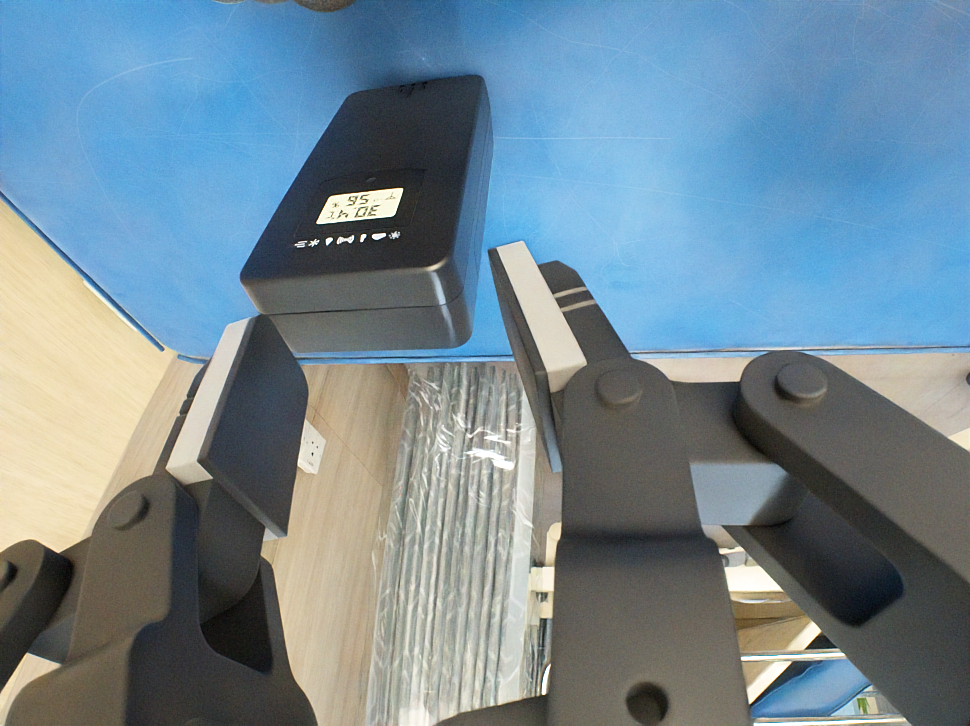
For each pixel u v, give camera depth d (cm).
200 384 6.9
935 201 20.3
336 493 112.7
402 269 10.8
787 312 28.3
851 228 22.3
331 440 111.4
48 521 33.2
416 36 16.7
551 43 16.5
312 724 5.3
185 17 16.3
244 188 23.4
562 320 6.2
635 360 5.2
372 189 13.2
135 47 17.3
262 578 6.2
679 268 25.8
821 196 20.9
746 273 25.7
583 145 20.0
